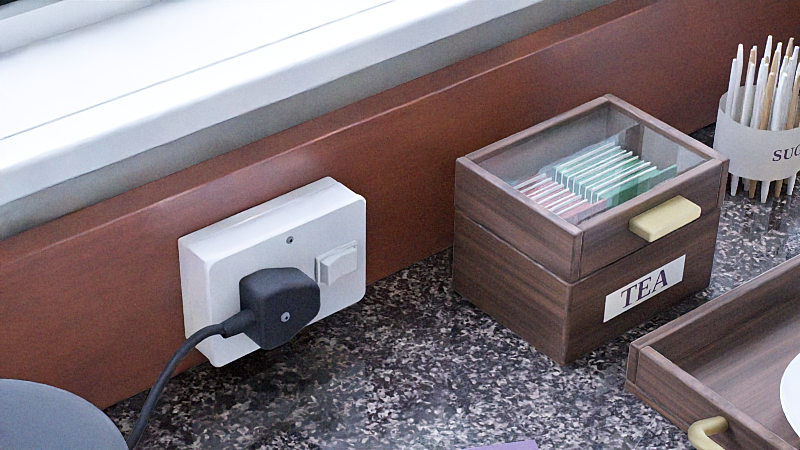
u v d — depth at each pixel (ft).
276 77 2.975
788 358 3.145
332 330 3.236
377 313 3.285
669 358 3.104
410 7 3.192
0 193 2.687
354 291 3.161
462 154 3.366
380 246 3.328
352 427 2.993
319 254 3.044
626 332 3.244
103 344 2.943
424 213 3.373
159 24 3.116
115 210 2.851
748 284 3.192
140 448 2.937
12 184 2.694
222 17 3.145
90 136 2.766
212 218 2.978
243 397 3.060
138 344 3.001
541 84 3.432
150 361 3.042
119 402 3.043
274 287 2.899
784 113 3.618
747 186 3.679
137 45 3.043
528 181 3.273
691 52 3.741
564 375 3.128
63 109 2.839
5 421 1.898
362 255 3.127
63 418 1.913
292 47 3.045
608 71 3.566
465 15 3.235
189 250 2.912
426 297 3.332
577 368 3.146
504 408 3.044
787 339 3.195
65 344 2.882
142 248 2.898
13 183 2.695
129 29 3.097
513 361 3.161
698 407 2.932
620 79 3.608
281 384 3.093
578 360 3.167
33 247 2.753
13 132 2.771
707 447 2.776
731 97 3.562
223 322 2.898
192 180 2.937
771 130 3.581
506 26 3.485
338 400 3.056
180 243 2.933
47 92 2.889
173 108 2.854
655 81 3.700
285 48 3.041
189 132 2.899
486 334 3.232
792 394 2.979
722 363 3.129
